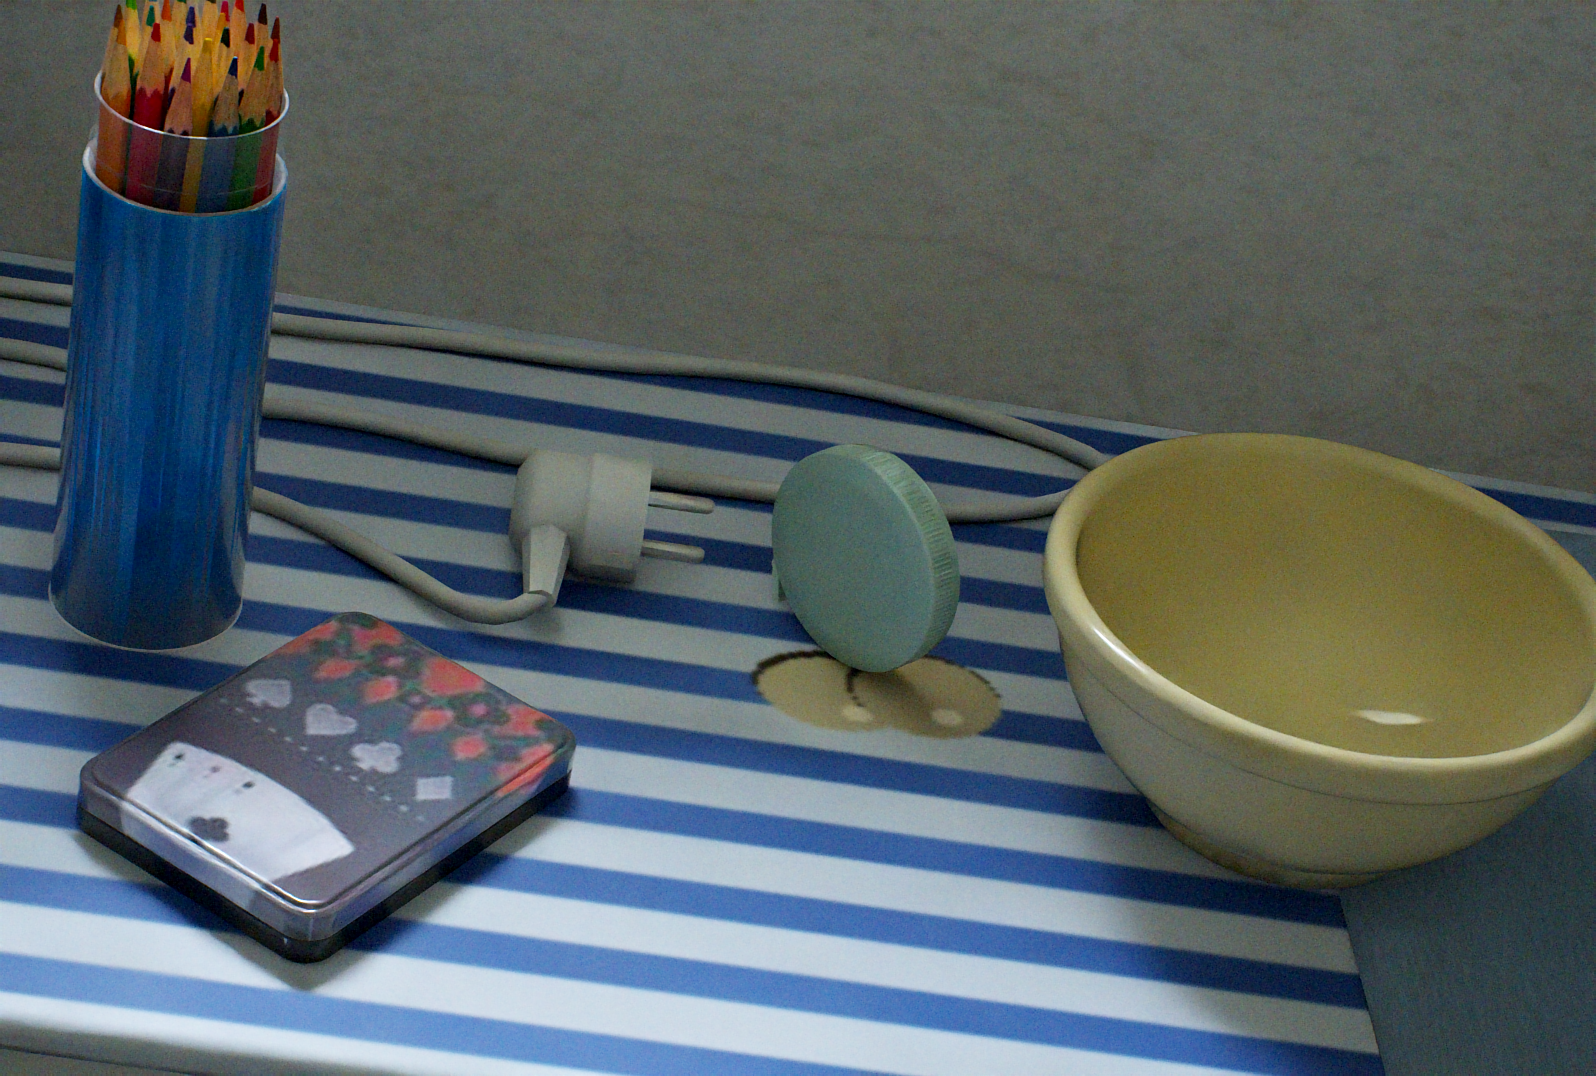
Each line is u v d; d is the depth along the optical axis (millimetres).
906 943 955
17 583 1020
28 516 1047
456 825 939
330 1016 895
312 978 905
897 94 1195
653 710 1021
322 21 1182
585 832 971
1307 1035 952
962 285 1233
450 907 936
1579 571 1022
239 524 999
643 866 963
